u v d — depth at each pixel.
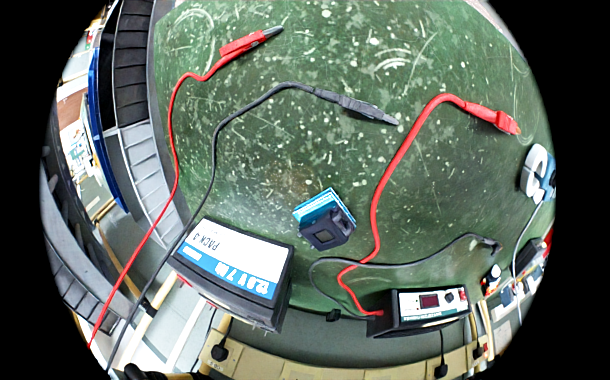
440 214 0.114
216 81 0.105
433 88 0.068
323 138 0.112
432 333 0.246
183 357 0.197
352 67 0.080
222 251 0.168
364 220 0.142
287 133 0.117
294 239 0.183
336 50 0.077
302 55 0.084
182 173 0.178
